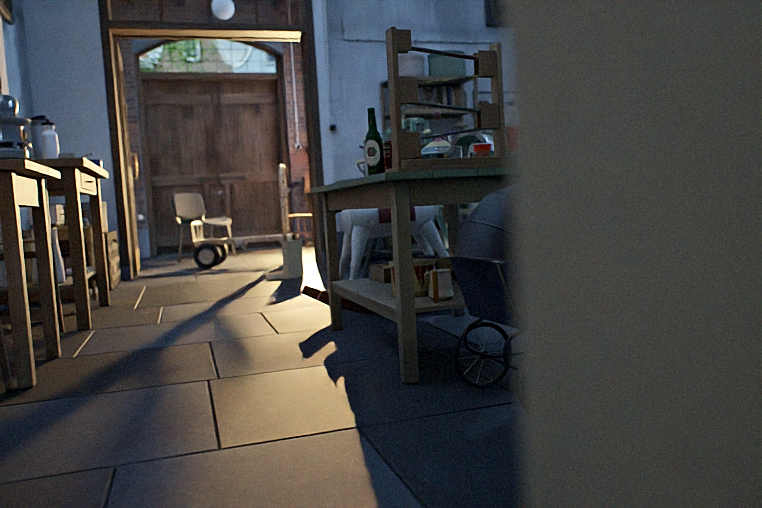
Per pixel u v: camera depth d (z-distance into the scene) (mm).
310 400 1837
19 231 2145
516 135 209
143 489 1300
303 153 9224
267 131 9333
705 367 140
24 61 5303
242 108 9214
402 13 6371
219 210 9202
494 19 6605
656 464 157
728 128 129
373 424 1608
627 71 156
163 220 8993
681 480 149
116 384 2141
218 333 2951
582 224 178
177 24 5770
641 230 156
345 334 2755
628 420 166
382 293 2347
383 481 1271
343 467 1351
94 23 5588
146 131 8809
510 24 207
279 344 2629
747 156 125
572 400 190
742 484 132
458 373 1820
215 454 1467
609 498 176
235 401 1871
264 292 4341
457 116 6526
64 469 1429
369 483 1266
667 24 142
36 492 1315
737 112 127
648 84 149
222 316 3440
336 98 6230
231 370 2243
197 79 8904
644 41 150
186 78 8849
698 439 143
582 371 184
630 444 166
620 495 171
